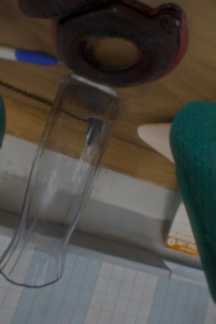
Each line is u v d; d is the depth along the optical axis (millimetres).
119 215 370
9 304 304
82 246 280
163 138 188
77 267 330
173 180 381
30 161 348
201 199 62
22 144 348
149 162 375
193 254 371
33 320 308
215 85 124
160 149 197
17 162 343
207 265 56
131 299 342
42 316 311
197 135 67
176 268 361
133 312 340
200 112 66
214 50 98
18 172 342
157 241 379
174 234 360
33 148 351
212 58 104
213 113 62
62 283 322
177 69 121
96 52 131
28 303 309
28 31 133
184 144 74
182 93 146
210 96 138
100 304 331
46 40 136
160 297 353
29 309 308
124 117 238
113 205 370
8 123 330
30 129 336
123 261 286
